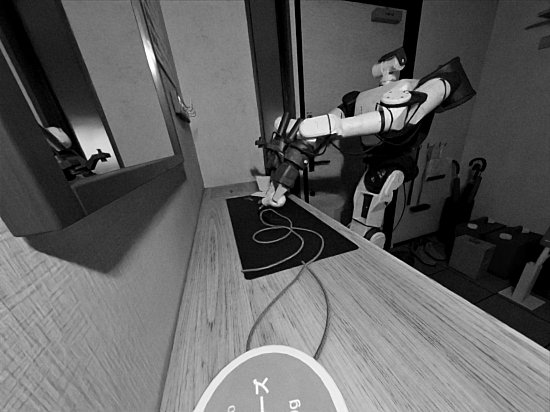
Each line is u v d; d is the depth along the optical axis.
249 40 0.999
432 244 1.929
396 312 0.246
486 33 1.482
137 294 0.183
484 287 1.374
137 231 0.209
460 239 1.475
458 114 1.651
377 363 0.193
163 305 0.235
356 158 1.541
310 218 0.549
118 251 0.168
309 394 0.104
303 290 0.294
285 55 1.125
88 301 0.124
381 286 0.289
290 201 0.712
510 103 1.476
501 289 1.346
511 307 1.210
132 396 0.147
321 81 1.263
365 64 1.323
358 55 1.289
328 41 1.201
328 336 0.223
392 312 0.246
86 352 0.115
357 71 1.321
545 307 1.192
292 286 0.303
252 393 0.106
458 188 1.759
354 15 1.203
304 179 1.366
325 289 0.292
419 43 1.326
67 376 0.101
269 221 0.531
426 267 1.617
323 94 1.294
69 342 0.106
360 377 0.183
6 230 0.087
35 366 0.087
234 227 0.530
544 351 0.192
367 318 0.241
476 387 0.170
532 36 1.320
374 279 0.304
